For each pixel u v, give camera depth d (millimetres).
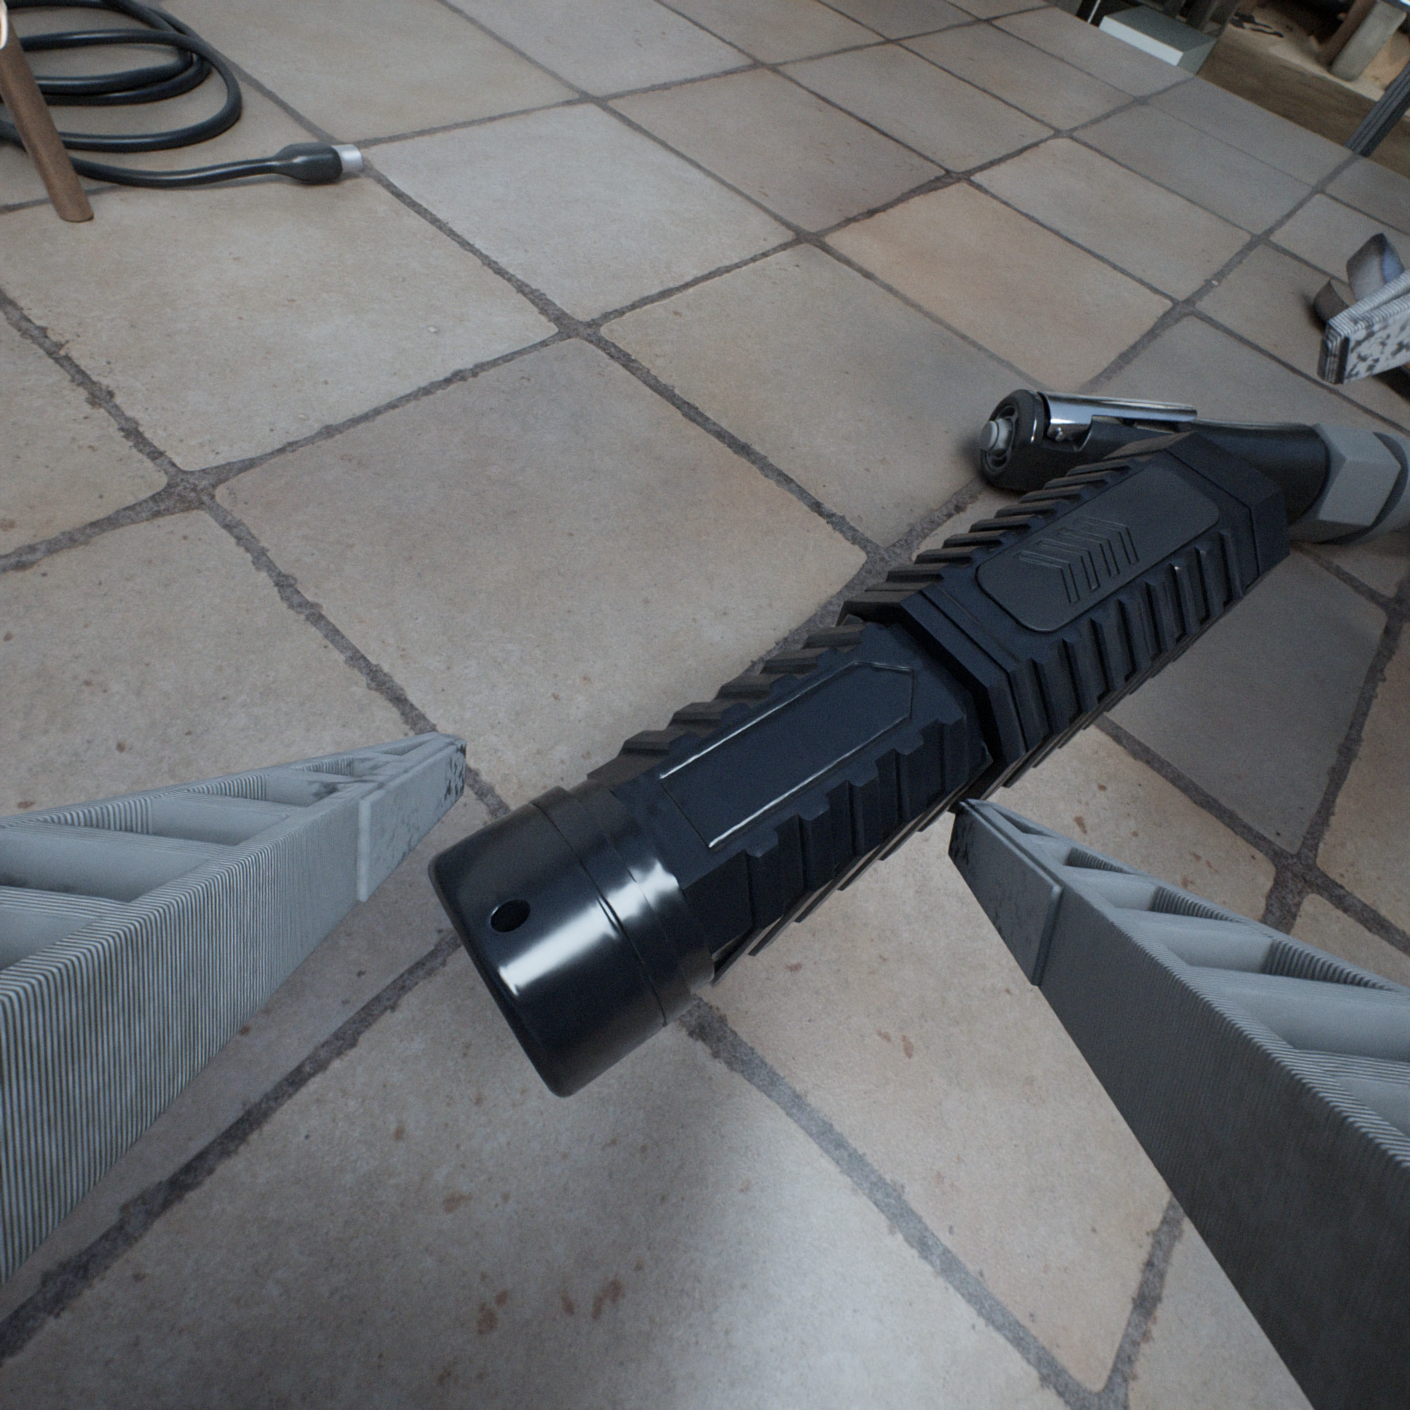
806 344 297
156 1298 116
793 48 480
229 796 68
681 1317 127
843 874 95
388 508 210
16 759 155
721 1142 142
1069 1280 141
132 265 244
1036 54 578
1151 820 204
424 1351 119
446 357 250
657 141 369
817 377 286
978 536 115
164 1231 120
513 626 197
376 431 225
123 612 177
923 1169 147
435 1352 119
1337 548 293
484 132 339
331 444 219
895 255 354
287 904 62
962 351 318
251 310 243
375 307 257
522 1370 120
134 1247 119
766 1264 133
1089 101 541
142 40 313
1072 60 588
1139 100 565
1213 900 194
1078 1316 139
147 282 241
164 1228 120
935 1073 157
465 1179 131
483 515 216
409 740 96
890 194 390
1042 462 251
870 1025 160
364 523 206
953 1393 129
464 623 194
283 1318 118
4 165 258
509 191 316
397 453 222
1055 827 196
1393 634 270
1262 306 405
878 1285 135
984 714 99
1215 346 368
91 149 271
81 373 215
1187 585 112
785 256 332
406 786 82
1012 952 80
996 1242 142
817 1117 148
